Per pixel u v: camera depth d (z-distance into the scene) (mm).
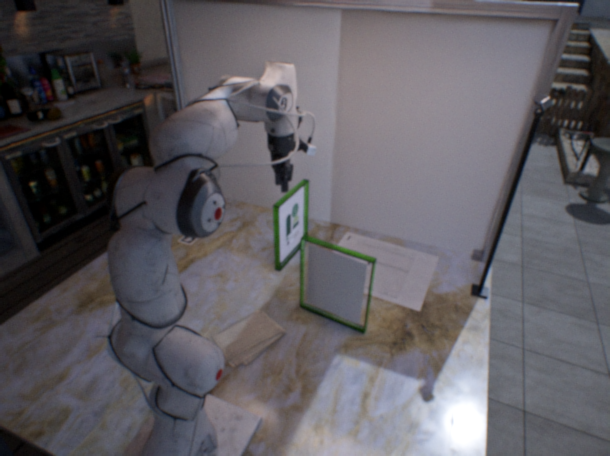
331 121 1661
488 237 1631
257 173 1941
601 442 1944
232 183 2034
